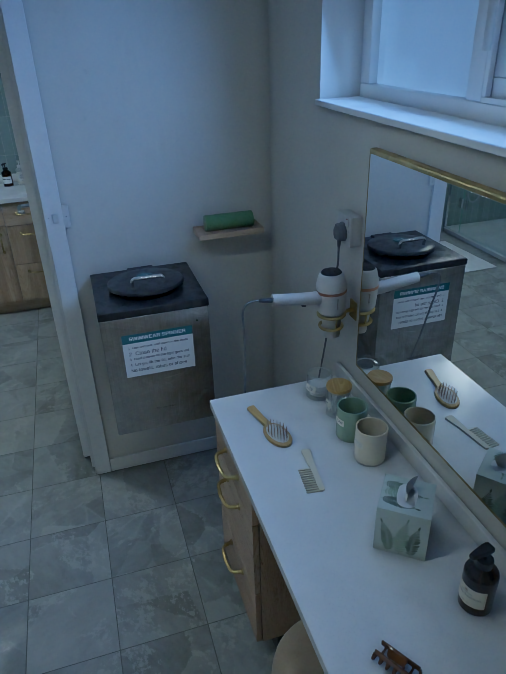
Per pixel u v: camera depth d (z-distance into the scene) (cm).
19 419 306.7
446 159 119.6
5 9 177.2
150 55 196.2
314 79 174.5
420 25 145.9
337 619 114.7
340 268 179.4
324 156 176.9
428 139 124.4
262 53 206.8
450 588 120.2
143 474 266.1
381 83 168.1
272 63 205.8
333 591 120.3
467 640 110.0
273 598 173.6
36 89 189.4
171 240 228.0
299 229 207.8
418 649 108.7
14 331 397.0
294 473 152.2
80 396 247.2
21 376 344.9
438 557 127.2
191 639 193.8
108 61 193.2
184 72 201.8
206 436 277.7
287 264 226.9
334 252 181.8
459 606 116.4
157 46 195.6
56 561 223.9
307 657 140.0
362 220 160.0
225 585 212.1
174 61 199.3
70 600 208.4
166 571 218.3
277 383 268.8
